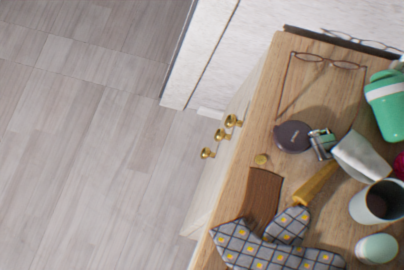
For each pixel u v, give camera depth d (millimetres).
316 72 1492
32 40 2311
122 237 2102
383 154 1432
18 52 2297
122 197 2144
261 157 1427
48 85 2261
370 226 1381
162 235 2106
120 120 2225
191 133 2214
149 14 2347
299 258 1348
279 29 1570
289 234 1370
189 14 1645
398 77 1396
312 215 1389
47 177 2162
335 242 1370
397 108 1385
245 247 1359
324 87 1481
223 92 2032
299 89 1479
